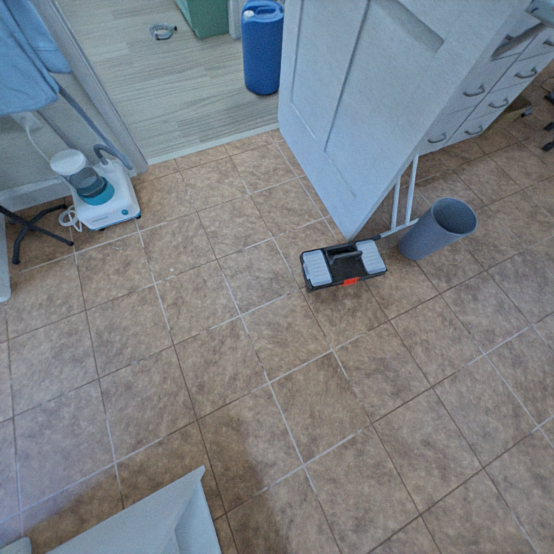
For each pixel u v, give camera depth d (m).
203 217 1.242
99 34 1.815
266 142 1.466
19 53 0.628
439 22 0.517
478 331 1.080
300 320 1.063
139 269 1.119
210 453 0.866
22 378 0.929
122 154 1.050
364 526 0.809
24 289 1.060
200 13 1.729
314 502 0.827
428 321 1.087
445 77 0.544
